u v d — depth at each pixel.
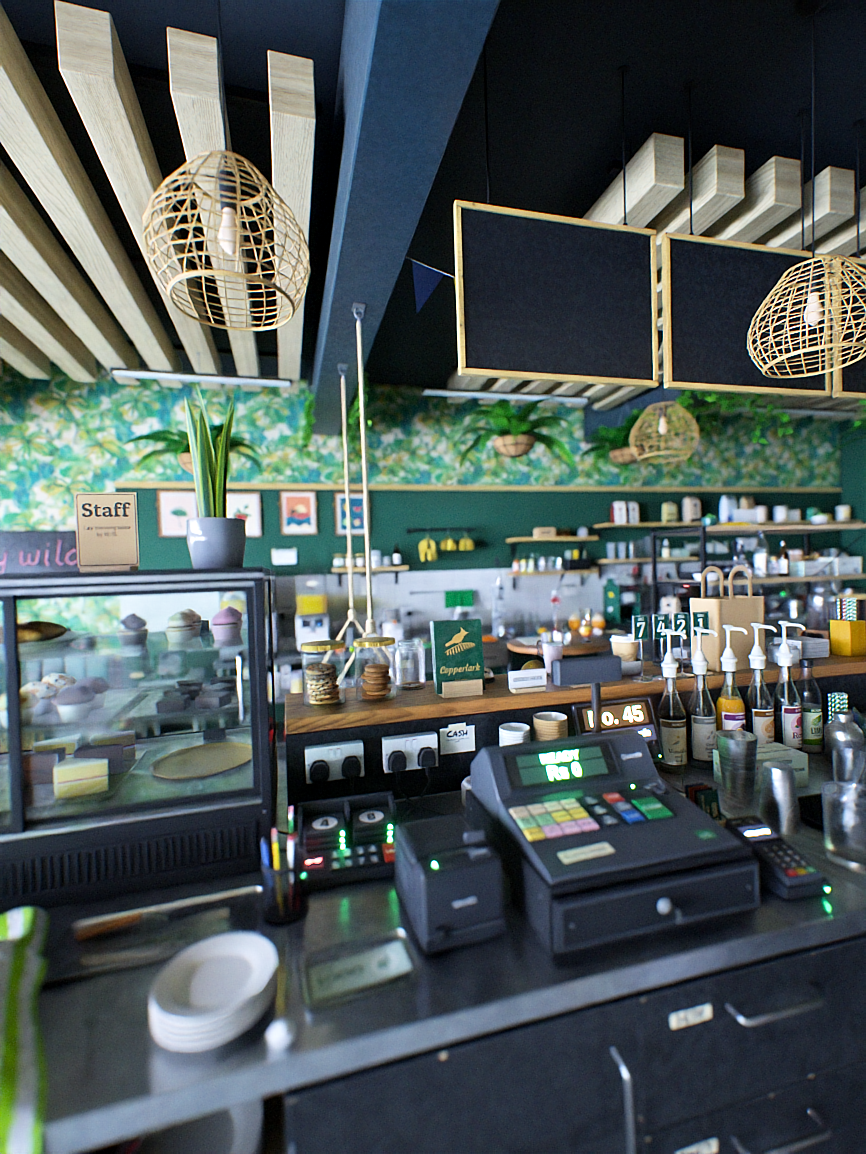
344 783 1.422
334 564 5.037
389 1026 0.746
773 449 6.376
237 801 1.127
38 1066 0.684
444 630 1.579
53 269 2.564
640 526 5.777
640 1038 0.850
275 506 4.893
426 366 4.729
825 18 1.840
